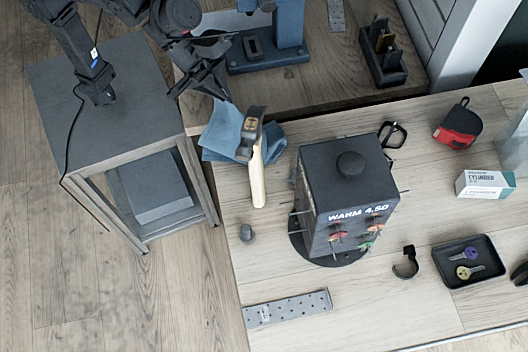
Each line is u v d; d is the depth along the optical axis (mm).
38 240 1981
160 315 1854
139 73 1362
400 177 1074
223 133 1028
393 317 951
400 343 931
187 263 1936
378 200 747
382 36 1178
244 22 1334
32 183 2086
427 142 1109
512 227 1024
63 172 1238
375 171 768
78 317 1854
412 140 1112
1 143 2168
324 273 988
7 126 2203
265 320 949
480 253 999
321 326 946
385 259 999
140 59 1381
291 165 1089
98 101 1294
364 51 1273
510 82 1174
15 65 2342
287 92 1240
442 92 1281
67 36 1049
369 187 756
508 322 945
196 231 1990
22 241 1980
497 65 1372
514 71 1422
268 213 1043
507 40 1269
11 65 2342
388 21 1332
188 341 1814
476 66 1199
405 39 1306
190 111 1220
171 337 1820
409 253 983
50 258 1950
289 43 1242
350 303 963
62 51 2374
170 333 1826
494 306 958
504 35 1245
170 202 1775
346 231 791
